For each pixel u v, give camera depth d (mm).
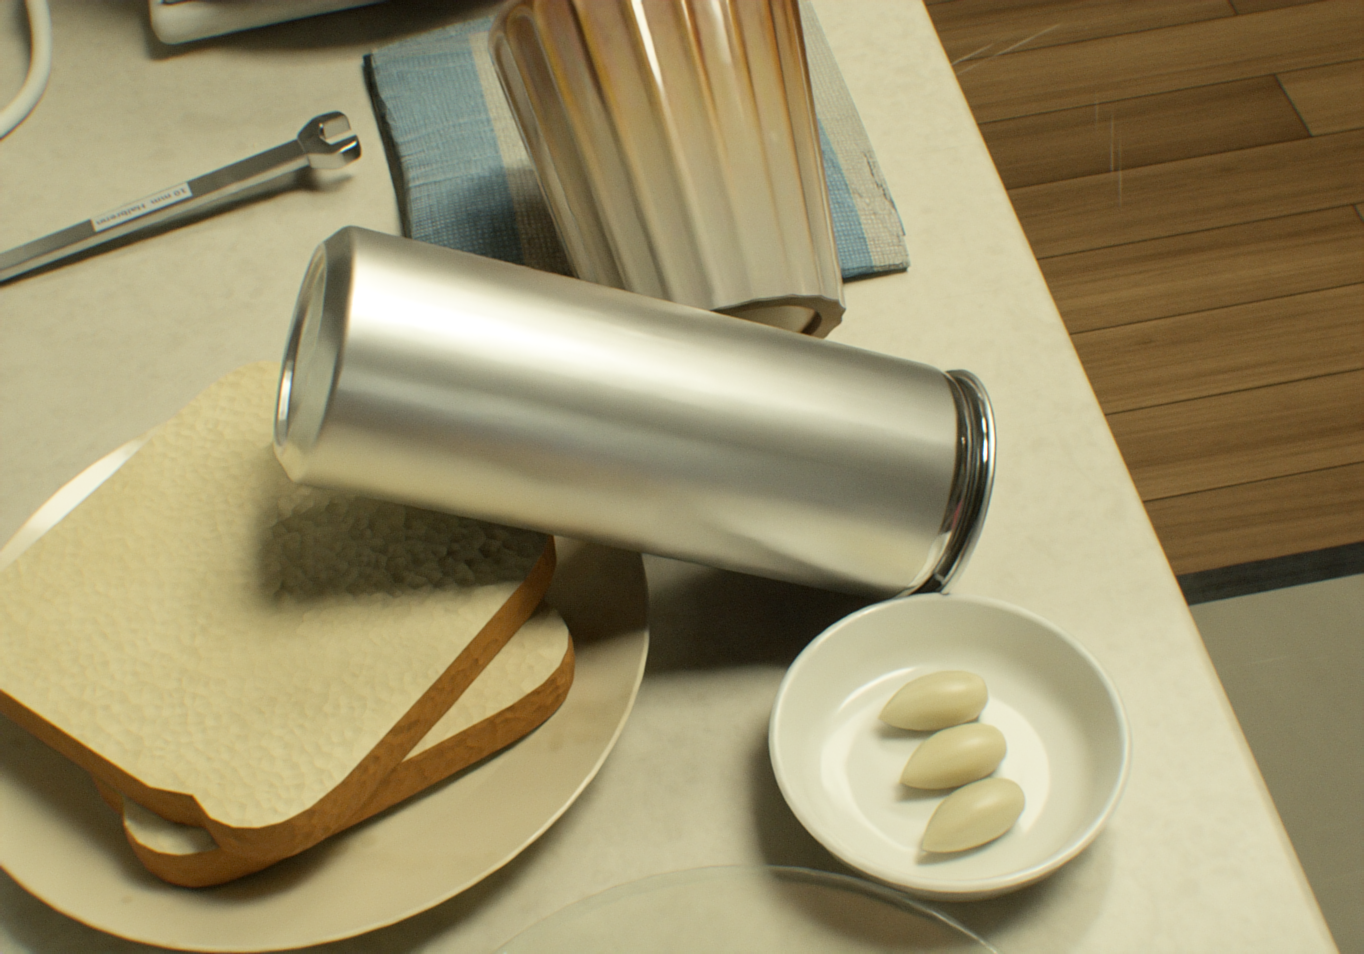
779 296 520
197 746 457
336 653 471
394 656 469
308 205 639
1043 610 516
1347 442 1654
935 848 457
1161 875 465
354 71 682
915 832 467
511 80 553
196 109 674
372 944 467
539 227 602
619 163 526
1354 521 1600
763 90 532
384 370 438
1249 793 477
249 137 663
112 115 675
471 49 674
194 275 621
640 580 508
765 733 497
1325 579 1565
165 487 508
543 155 546
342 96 674
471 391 444
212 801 447
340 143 633
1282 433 1665
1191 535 1602
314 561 489
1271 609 1550
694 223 519
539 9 535
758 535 473
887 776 478
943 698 477
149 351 600
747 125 526
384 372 438
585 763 474
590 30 528
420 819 477
